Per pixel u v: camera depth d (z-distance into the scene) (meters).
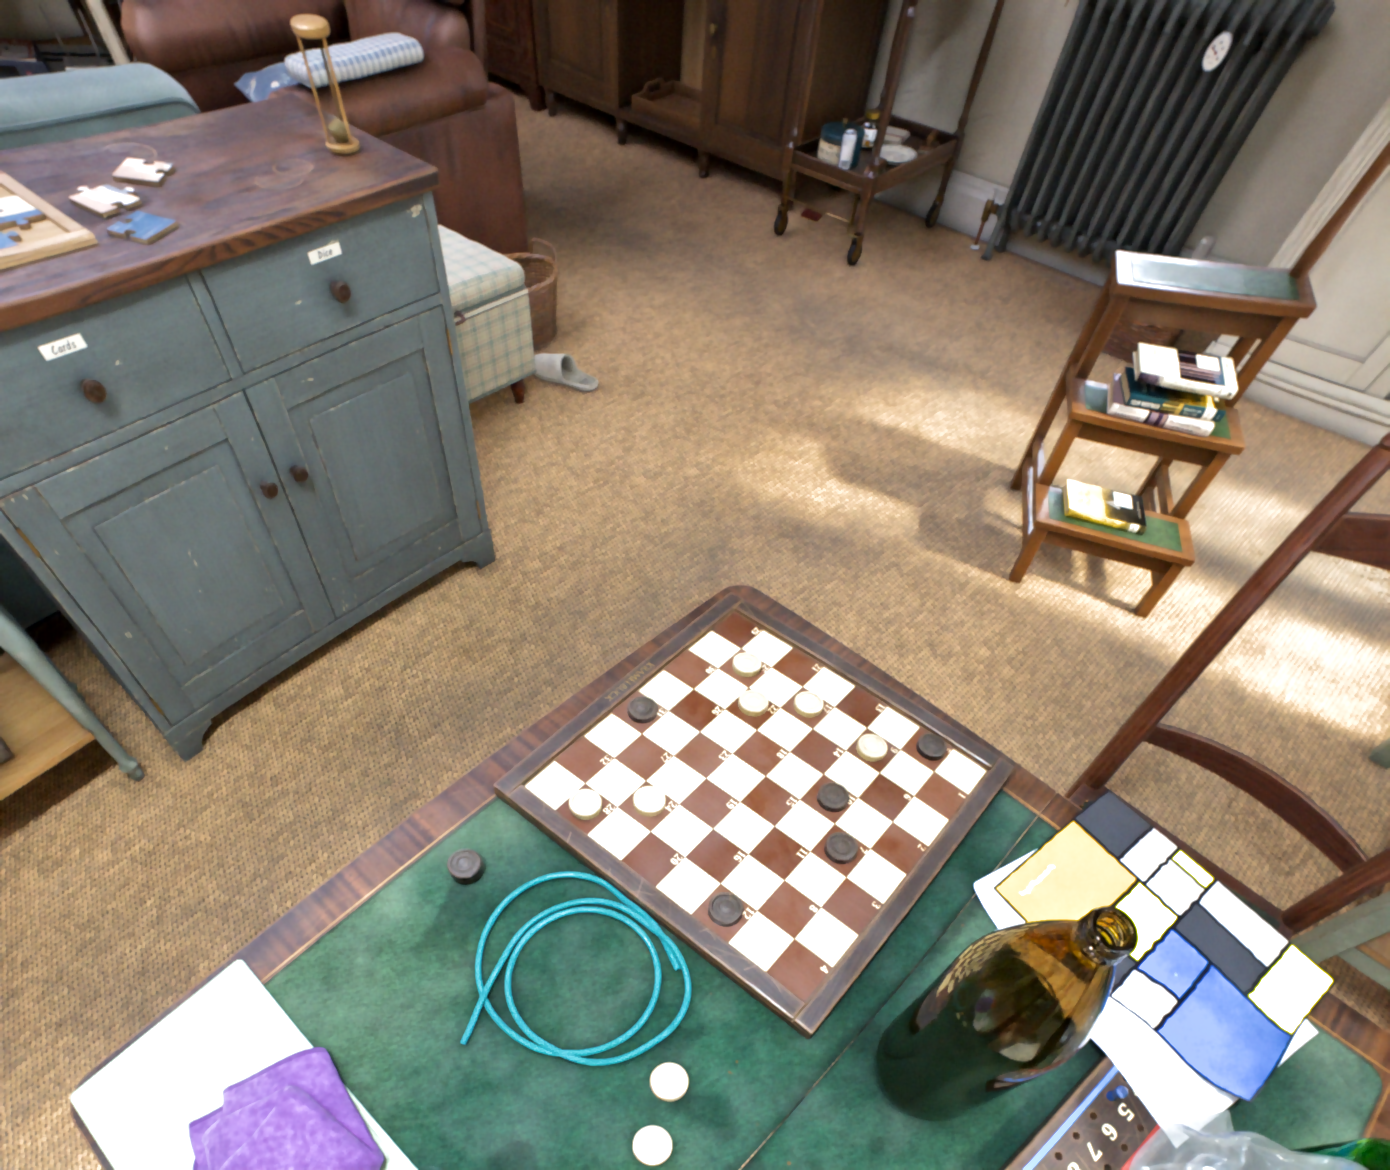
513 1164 0.562
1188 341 2.651
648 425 2.237
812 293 2.722
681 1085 0.586
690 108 3.303
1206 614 1.929
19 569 1.518
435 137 2.155
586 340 2.492
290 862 1.498
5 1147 1.223
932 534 2.028
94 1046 1.311
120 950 1.400
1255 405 2.451
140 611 1.321
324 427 1.346
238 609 1.470
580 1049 0.605
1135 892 0.682
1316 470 2.275
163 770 1.598
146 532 1.234
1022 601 1.914
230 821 1.540
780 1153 0.571
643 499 2.054
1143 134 2.470
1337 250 2.173
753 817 0.695
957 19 2.697
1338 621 1.938
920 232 3.034
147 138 1.177
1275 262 2.254
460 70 2.104
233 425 1.221
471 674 1.734
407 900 0.661
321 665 1.743
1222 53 2.248
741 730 0.741
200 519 1.290
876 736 0.733
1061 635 1.861
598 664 1.755
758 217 3.055
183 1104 0.571
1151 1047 0.593
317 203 1.093
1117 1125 0.566
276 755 1.620
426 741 1.642
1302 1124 0.585
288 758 1.616
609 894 0.668
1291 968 0.650
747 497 2.073
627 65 3.209
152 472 1.176
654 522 2.006
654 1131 0.570
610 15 3.079
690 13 3.237
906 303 2.712
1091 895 0.679
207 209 1.072
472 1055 0.600
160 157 1.148
